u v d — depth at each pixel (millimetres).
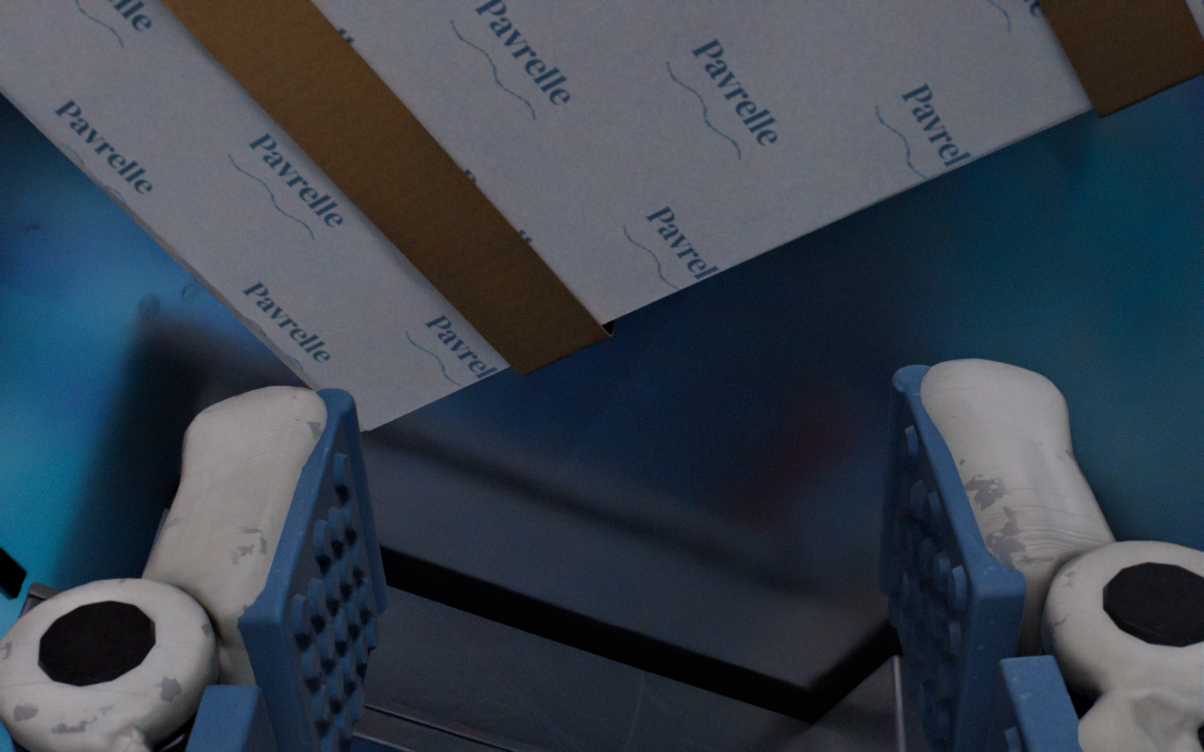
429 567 513
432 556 508
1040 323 417
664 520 487
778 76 324
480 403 454
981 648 98
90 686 90
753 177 344
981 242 398
